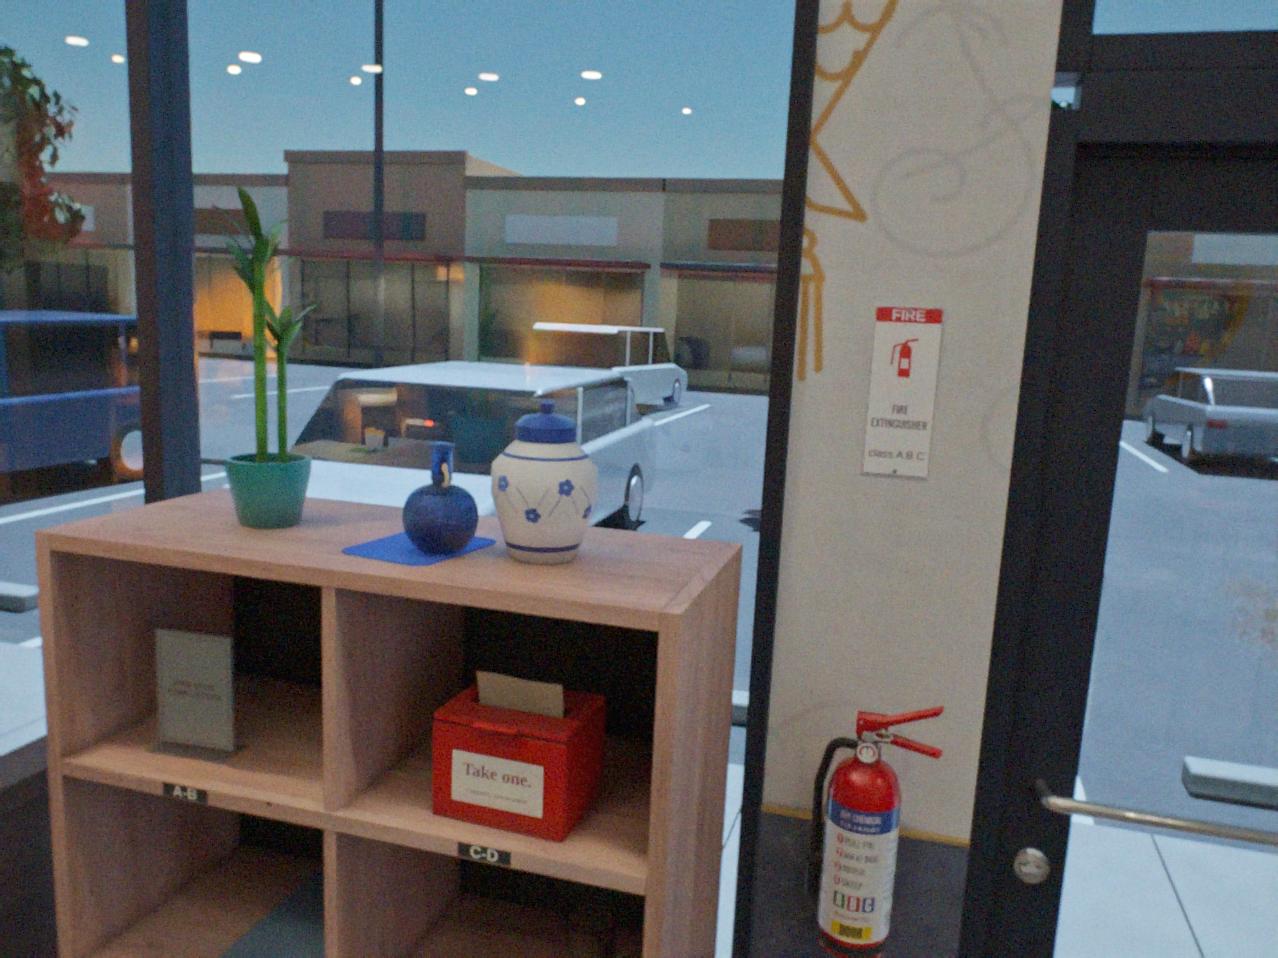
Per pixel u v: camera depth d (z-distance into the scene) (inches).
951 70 54.72
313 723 64.36
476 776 52.33
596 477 54.20
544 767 51.00
